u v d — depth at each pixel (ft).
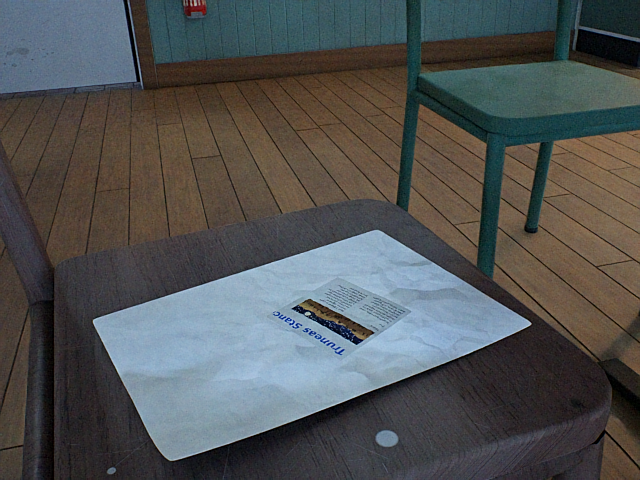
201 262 1.981
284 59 11.119
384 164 7.032
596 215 5.662
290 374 1.468
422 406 1.362
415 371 1.451
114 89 10.794
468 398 1.380
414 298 1.743
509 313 1.667
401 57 11.680
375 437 1.285
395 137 7.892
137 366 1.513
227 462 1.238
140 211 6.077
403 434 1.290
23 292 4.776
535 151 7.265
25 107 9.877
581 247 5.127
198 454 1.259
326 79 10.953
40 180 6.932
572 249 5.106
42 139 8.311
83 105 9.870
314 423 1.327
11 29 9.946
